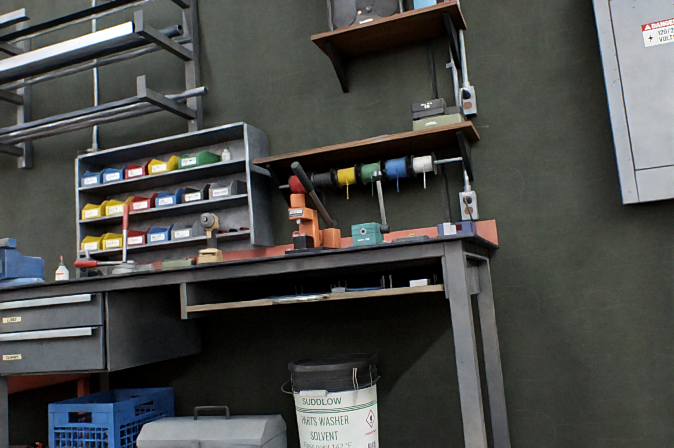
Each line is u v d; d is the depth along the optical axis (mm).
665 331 1946
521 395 2086
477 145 2226
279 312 2454
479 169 2215
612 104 1978
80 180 2689
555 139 2128
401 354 2254
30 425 2874
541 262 2105
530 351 2090
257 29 2625
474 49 2266
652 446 1928
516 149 2174
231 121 2628
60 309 2026
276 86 2563
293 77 2537
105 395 2470
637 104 1949
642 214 2004
